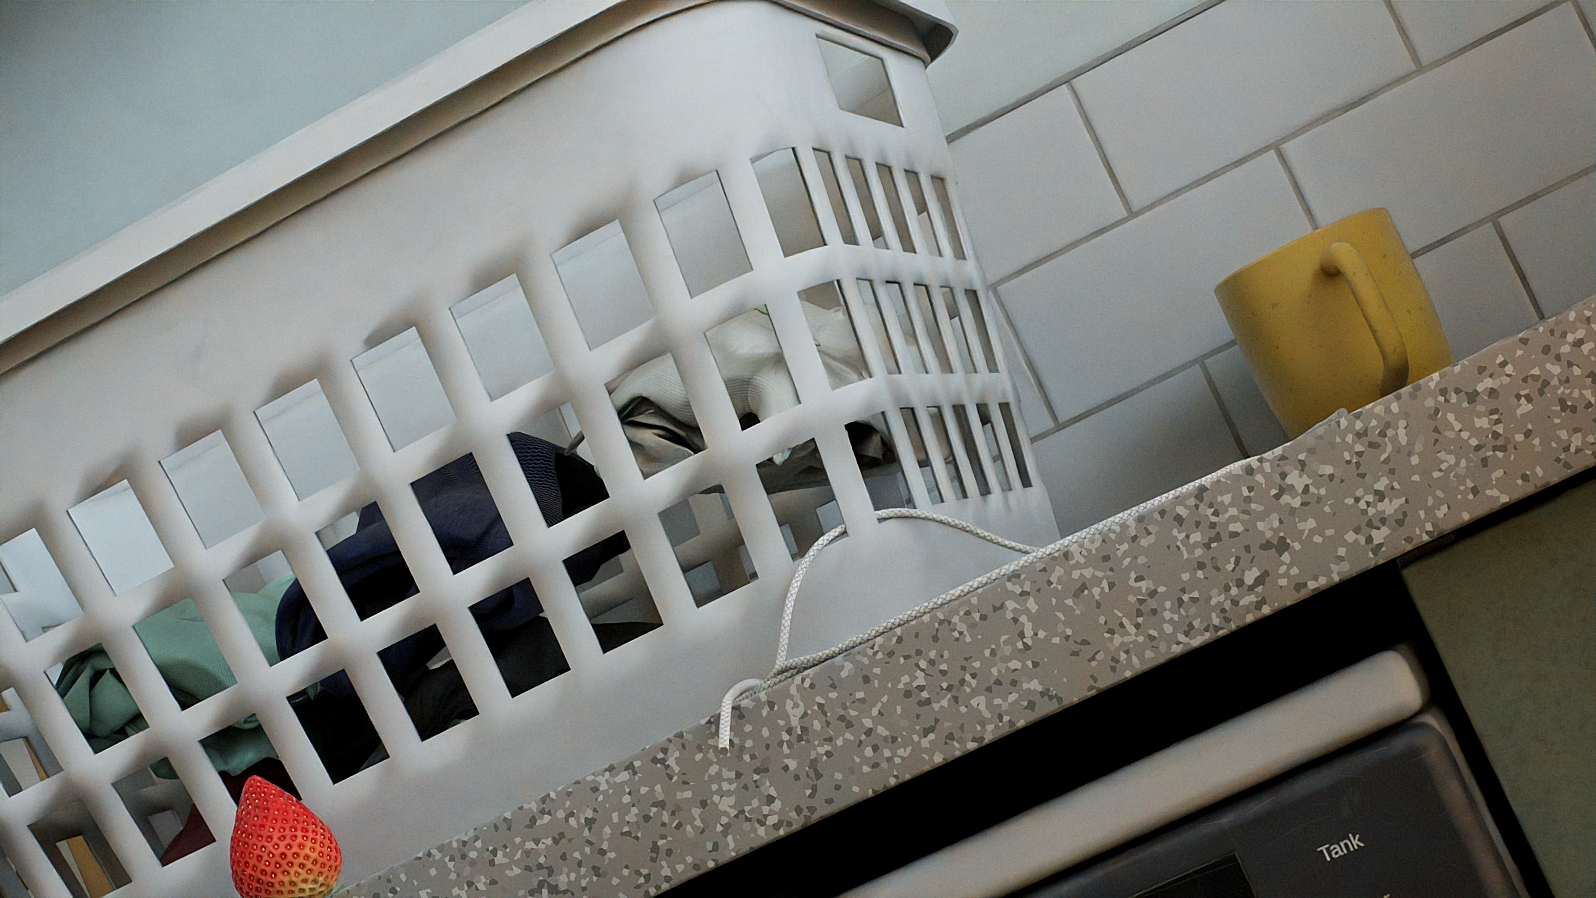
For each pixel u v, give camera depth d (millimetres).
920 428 1124
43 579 1392
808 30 1144
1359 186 1437
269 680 1124
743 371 1117
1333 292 1311
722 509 1368
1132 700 1483
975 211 1490
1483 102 1420
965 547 1127
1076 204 1476
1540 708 860
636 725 1095
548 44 1062
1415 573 869
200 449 1465
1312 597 1457
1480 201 1422
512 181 1075
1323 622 1456
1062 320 1479
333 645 1116
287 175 1074
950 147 1493
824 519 1515
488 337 1416
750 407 1107
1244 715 862
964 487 1161
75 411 1125
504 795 1110
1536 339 819
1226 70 1454
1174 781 864
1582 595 856
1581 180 1408
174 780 1387
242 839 1074
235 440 1113
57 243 1642
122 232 1097
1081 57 1482
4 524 1139
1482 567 863
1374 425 831
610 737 1097
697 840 889
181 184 1620
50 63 1640
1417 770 843
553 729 1102
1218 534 844
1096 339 1474
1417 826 844
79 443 1127
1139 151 1466
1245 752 859
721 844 887
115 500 1461
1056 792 914
